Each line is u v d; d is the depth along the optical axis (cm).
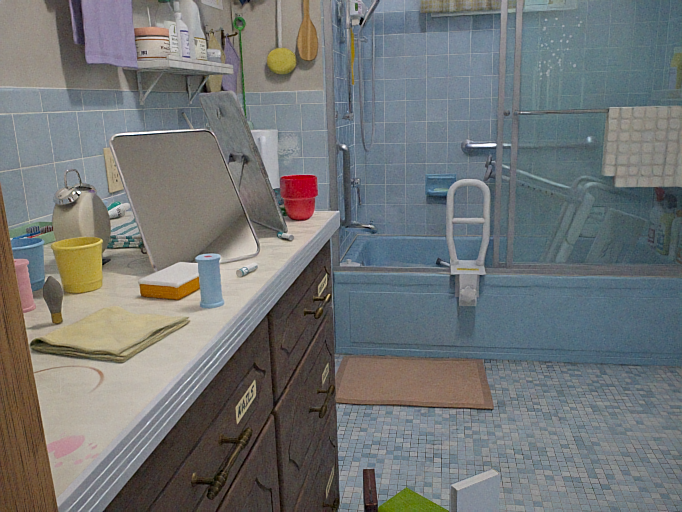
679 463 181.1
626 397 221.7
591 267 243.4
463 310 254.7
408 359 258.6
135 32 157.8
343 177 263.6
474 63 300.1
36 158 126.1
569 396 223.9
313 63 239.8
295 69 241.6
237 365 73.5
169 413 51.9
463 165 313.7
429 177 312.7
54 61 132.2
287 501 98.3
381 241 324.9
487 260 317.3
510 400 222.5
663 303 239.8
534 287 247.5
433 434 201.6
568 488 171.4
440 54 301.8
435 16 296.4
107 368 57.0
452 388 231.3
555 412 212.9
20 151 121.3
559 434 199.0
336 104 265.8
